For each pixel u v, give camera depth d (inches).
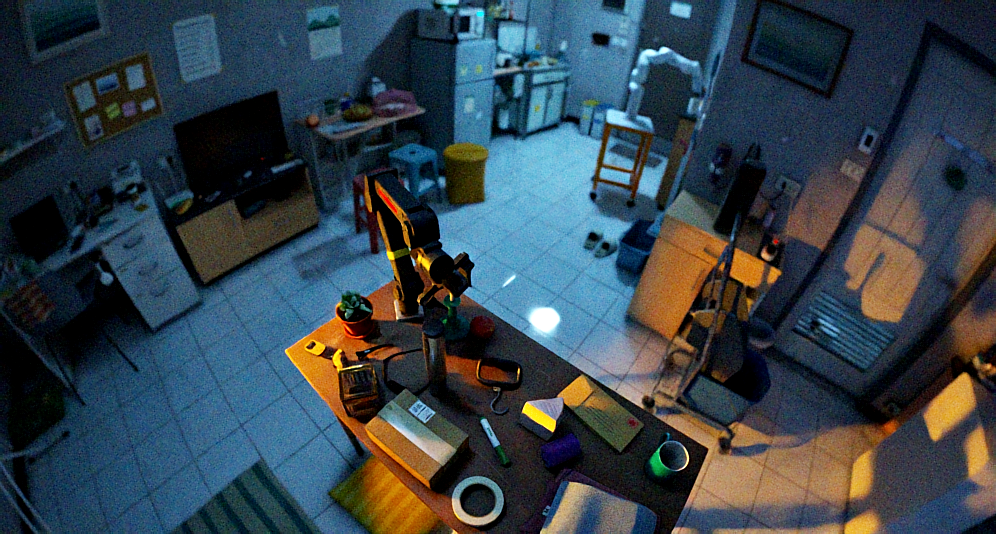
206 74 69.94
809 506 50.02
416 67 117.24
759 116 58.61
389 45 109.10
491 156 148.60
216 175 79.60
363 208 101.20
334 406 34.88
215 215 75.84
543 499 29.55
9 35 26.45
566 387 39.06
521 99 154.29
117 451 46.47
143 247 59.55
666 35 138.12
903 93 37.69
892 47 35.68
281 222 92.67
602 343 80.62
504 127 160.41
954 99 32.43
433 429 31.61
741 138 63.04
